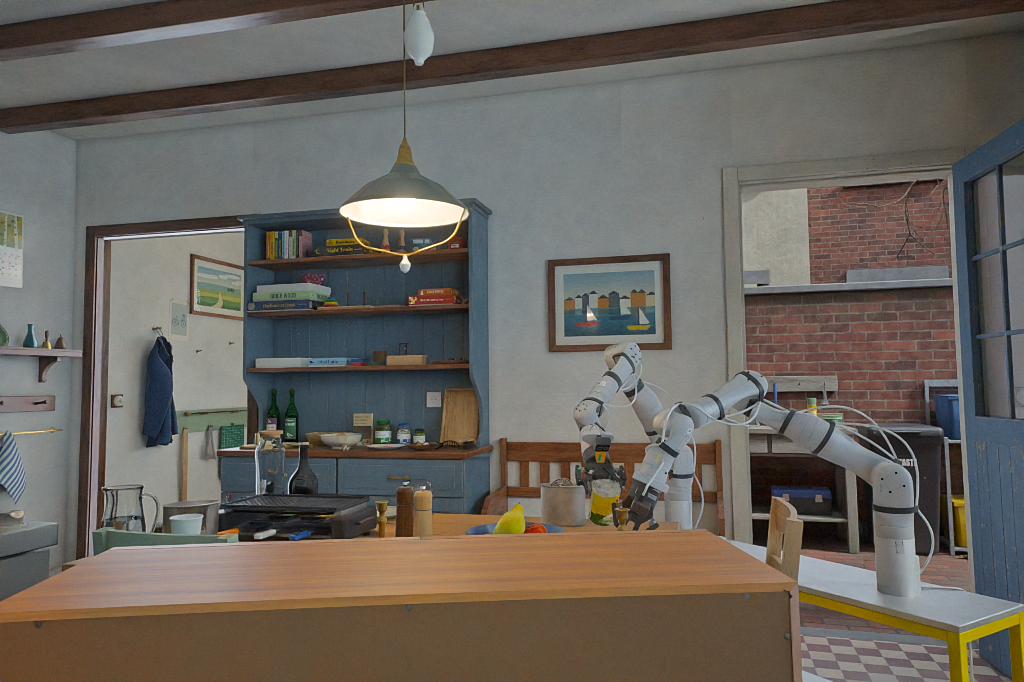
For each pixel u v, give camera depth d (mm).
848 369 5782
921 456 5119
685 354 3665
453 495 3468
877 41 3443
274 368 3947
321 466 3646
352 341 4117
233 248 6190
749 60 3614
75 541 4518
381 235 4111
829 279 10068
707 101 3714
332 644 806
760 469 5902
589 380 3779
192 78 3758
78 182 4676
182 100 3856
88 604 799
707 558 965
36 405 4346
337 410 4115
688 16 3174
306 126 4289
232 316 6126
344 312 3865
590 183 3841
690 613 840
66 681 782
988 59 3406
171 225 4464
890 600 1862
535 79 3798
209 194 4429
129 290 5078
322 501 2205
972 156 3211
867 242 9976
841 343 5806
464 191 4016
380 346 4072
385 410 4042
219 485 5935
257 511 2145
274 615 803
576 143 3873
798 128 3595
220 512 2148
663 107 3768
